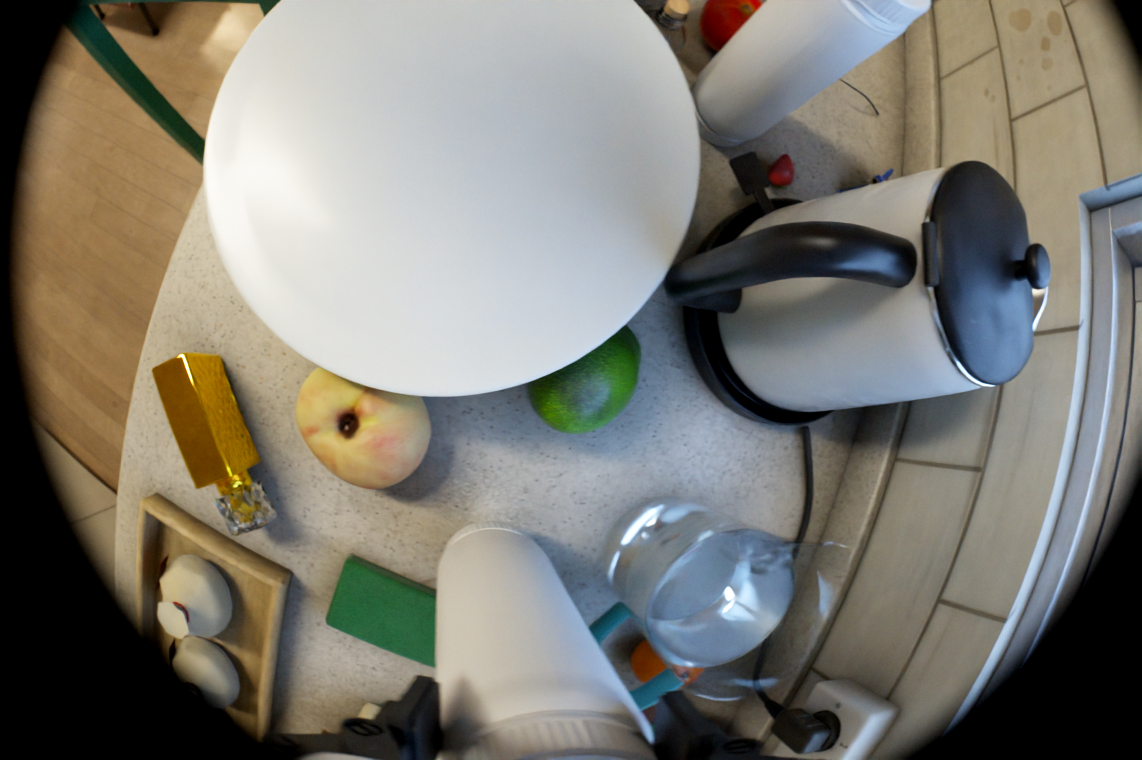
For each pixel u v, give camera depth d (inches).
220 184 9.55
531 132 11.59
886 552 12.92
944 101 17.88
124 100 39.48
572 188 11.61
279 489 11.92
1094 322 9.45
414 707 3.59
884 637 10.89
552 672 5.05
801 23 10.53
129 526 9.92
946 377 8.49
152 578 9.52
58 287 34.24
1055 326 10.17
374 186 10.53
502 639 5.91
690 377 15.44
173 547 10.20
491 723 4.13
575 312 11.17
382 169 10.63
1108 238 9.50
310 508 12.07
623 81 12.39
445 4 11.60
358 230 10.31
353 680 11.11
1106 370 8.52
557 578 9.48
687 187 12.25
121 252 37.81
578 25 12.37
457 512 13.15
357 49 10.87
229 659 9.53
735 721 13.43
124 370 36.15
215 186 9.50
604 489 14.27
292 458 12.21
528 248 11.16
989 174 8.67
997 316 7.89
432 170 10.90
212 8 43.87
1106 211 9.71
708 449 15.22
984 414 11.77
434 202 10.81
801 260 8.17
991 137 14.70
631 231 11.79
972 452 11.62
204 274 12.30
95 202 37.22
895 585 11.80
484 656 5.50
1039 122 12.29
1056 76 11.52
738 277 9.50
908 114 19.66
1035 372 10.41
